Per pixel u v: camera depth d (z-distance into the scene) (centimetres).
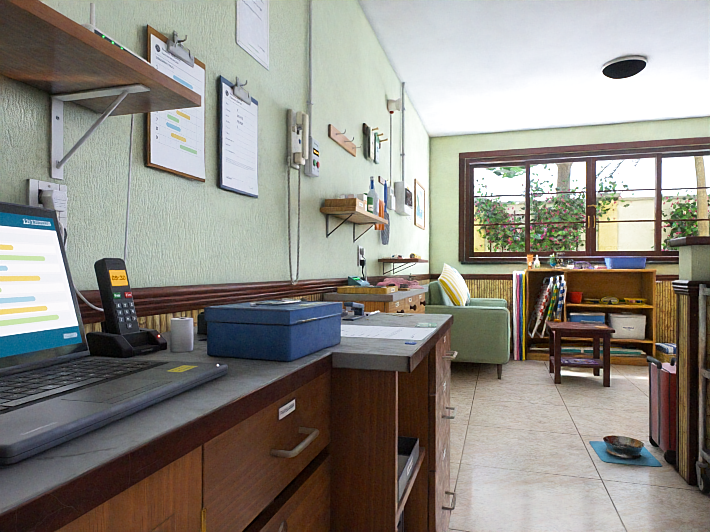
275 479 66.8
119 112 97.3
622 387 379.1
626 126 504.1
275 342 77.6
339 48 245.5
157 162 113.1
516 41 325.7
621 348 473.0
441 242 558.2
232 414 54.4
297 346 79.3
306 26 203.6
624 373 430.7
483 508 186.0
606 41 325.3
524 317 485.3
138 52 109.1
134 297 105.1
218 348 81.4
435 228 560.1
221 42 141.6
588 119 493.5
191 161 125.6
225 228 144.0
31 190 83.4
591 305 475.2
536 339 526.3
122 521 39.6
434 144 560.4
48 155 87.4
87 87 83.9
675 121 491.5
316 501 81.9
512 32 313.4
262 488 63.1
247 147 153.4
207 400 54.6
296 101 193.9
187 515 47.9
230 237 146.7
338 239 245.0
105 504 37.9
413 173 457.4
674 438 226.5
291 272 183.3
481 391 365.3
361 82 284.7
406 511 125.1
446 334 147.3
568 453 242.1
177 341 86.2
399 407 125.5
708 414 204.4
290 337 77.2
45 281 68.5
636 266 470.7
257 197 160.2
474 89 412.4
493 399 342.8
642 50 338.5
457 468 223.4
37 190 84.5
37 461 37.1
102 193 99.3
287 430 70.5
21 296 64.3
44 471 35.3
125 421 47.0
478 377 413.0
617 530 170.5
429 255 562.1
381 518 85.9
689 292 205.4
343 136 247.1
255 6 160.4
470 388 374.5
